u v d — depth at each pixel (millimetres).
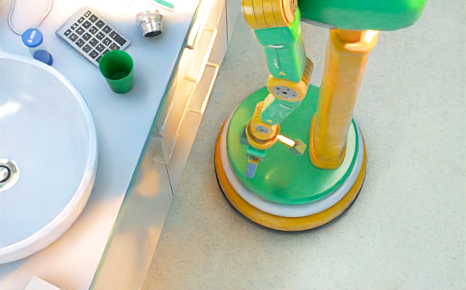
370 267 2360
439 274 2350
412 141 2501
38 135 1714
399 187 2447
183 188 2457
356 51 1699
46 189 1670
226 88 2578
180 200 2443
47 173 1684
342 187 2300
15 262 1641
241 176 2278
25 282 1625
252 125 1738
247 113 2345
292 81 1518
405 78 2580
